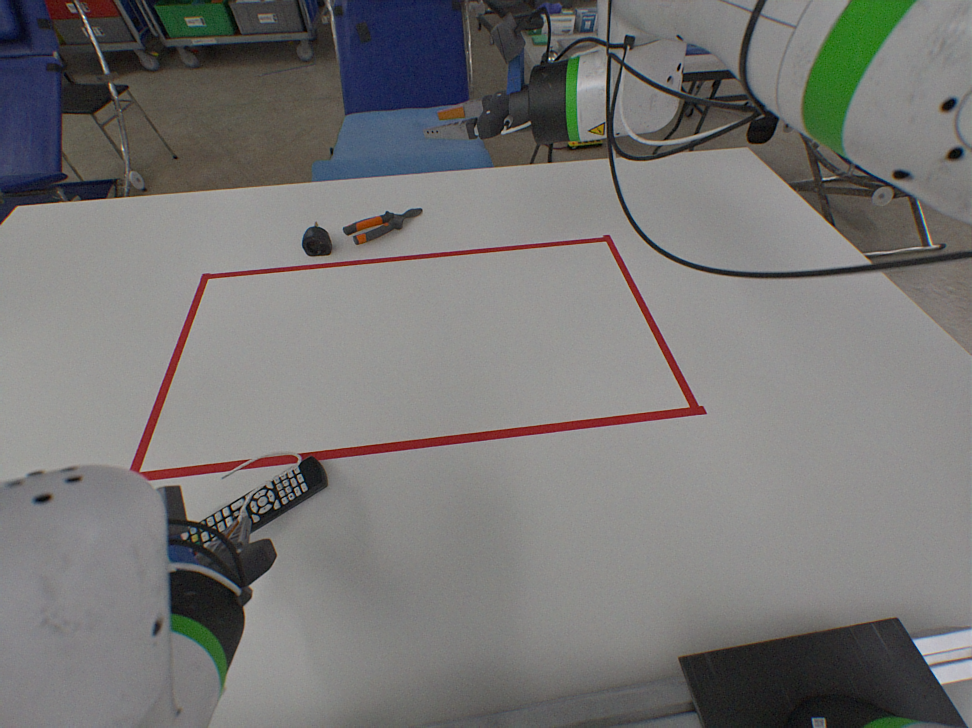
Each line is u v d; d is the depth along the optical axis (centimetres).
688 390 65.0
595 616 47.1
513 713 39.1
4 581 14.5
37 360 69.4
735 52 29.5
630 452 58.9
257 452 59.3
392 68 175.4
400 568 50.2
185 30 351.6
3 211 181.3
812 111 24.8
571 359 68.8
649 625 46.5
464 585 49.0
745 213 92.9
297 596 48.5
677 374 66.9
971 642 42.1
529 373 67.2
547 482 56.4
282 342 71.4
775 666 40.6
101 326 73.9
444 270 82.2
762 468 57.4
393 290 78.9
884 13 19.9
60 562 15.7
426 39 175.5
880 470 57.1
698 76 192.7
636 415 62.5
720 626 46.4
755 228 89.6
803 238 87.5
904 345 70.2
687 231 89.1
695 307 75.7
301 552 51.3
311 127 305.9
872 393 64.5
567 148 285.0
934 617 46.8
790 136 293.2
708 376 66.6
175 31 351.2
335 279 80.8
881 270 22.9
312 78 360.8
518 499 55.0
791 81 25.1
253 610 47.6
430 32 175.4
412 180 101.9
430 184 100.8
